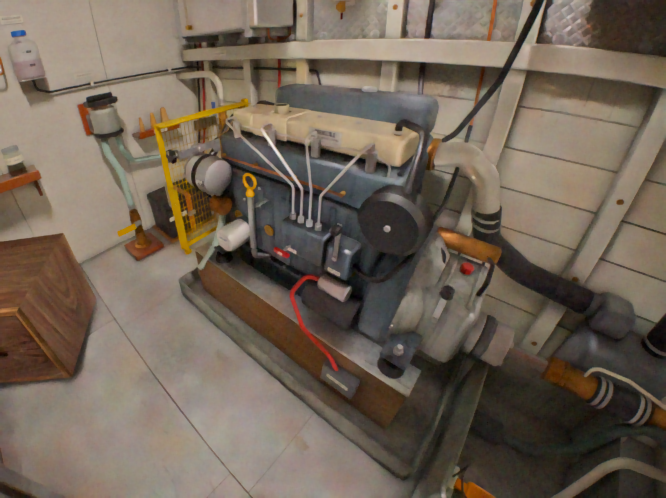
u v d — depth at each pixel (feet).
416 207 1.763
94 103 4.015
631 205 1.939
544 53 1.943
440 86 2.826
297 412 2.906
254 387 3.193
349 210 2.388
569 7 1.820
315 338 2.687
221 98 4.969
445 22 2.535
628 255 2.019
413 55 2.699
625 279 2.059
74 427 2.832
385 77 3.069
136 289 4.709
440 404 2.531
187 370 3.428
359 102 2.773
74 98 4.405
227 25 3.476
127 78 4.898
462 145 2.374
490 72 2.447
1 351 2.901
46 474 2.405
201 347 3.707
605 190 2.065
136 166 5.604
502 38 2.256
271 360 3.146
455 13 2.441
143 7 4.638
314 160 2.452
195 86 5.930
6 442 2.643
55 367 3.077
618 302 1.969
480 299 2.071
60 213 4.839
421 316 2.276
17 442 2.654
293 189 2.520
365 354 2.506
